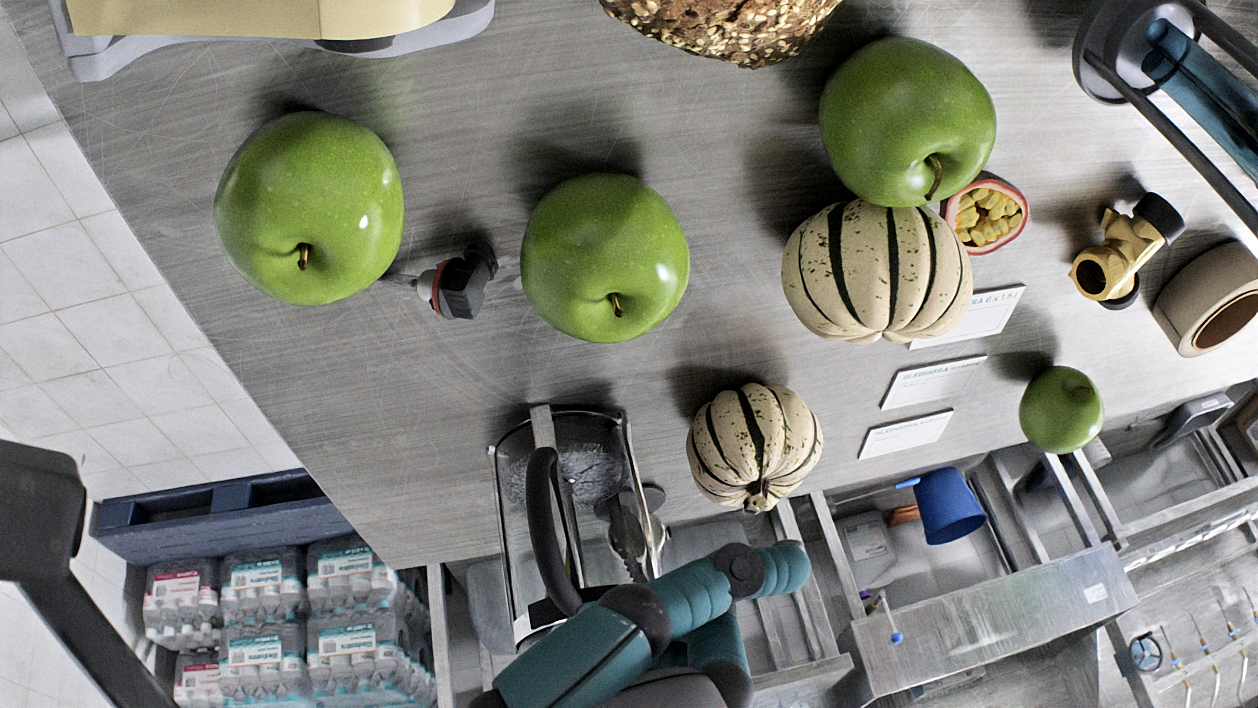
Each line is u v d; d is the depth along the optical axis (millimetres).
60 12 170
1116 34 287
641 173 350
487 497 582
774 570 176
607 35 285
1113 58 295
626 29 285
